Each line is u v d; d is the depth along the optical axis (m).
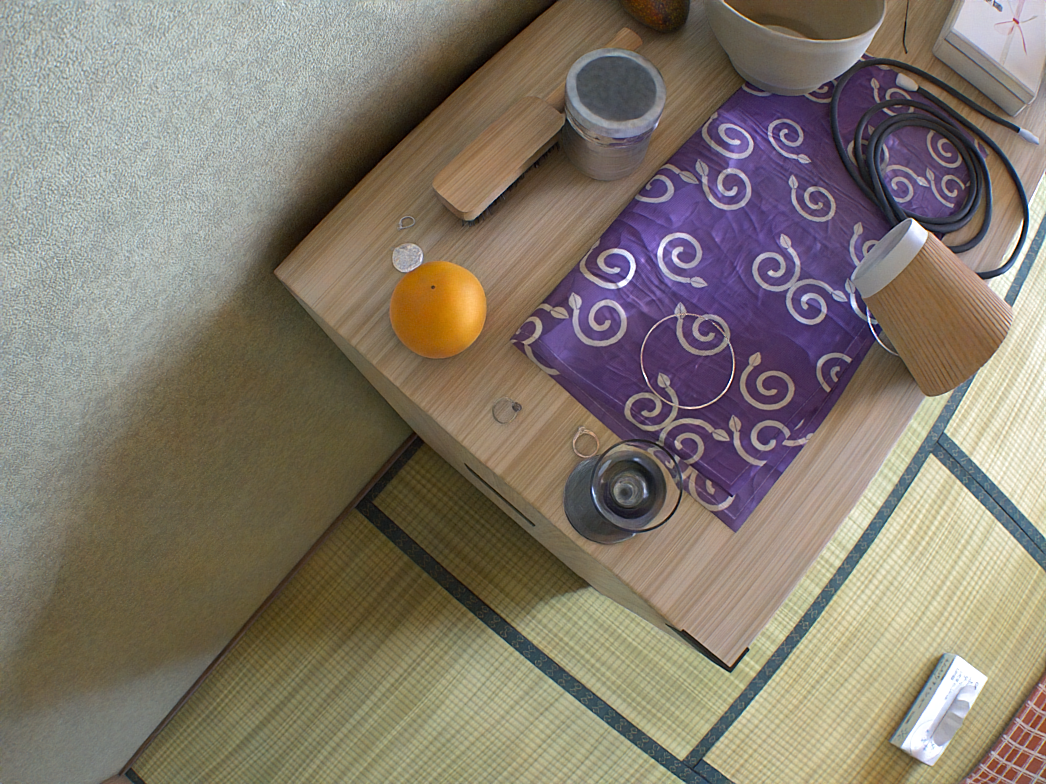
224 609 1.287
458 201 0.576
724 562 0.562
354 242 0.611
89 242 0.412
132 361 0.543
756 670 1.517
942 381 0.523
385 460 1.568
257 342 0.715
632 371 0.588
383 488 1.593
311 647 1.522
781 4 0.640
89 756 1.136
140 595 0.878
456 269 0.547
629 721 1.516
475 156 0.584
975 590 1.546
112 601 0.808
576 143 0.581
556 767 1.475
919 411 1.634
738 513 0.568
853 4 0.589
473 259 0.608
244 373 0.736
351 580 1.553
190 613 1.122
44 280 0.395
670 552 0.563
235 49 0.405
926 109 0.638
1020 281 1.705
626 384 0.586
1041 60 0.609
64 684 0.825
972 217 0.618
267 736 1.478
